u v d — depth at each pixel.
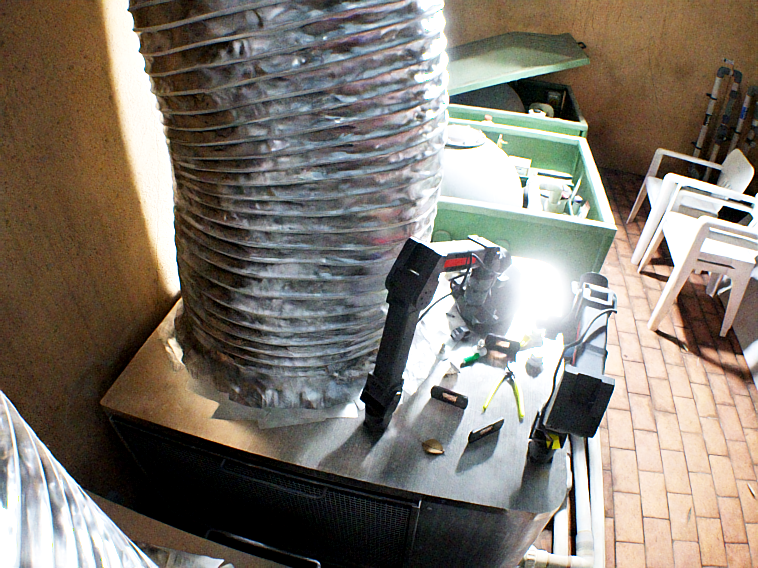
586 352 0.751
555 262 1.843
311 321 1.089
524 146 2.564
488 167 2.035
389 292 0.943
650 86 3.358
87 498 0.418
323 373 1.165
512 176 2.119
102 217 1.184
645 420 1.878
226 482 1.187
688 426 1.838
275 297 1.041
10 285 0.910
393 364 0.995
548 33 3.341
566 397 0.722
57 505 0.306
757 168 3.452
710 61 3.065
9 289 0.908
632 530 1.499
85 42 0.966
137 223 1.339
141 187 1.324
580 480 1.576
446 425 1.120
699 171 3.658
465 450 1.066
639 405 1.942
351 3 0.708
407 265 0.953
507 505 0.955
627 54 3.259
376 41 0.770
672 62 3.179
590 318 0.814
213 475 1.228
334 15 0.706
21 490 0.251
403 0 0.755
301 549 1.392
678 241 2.152
